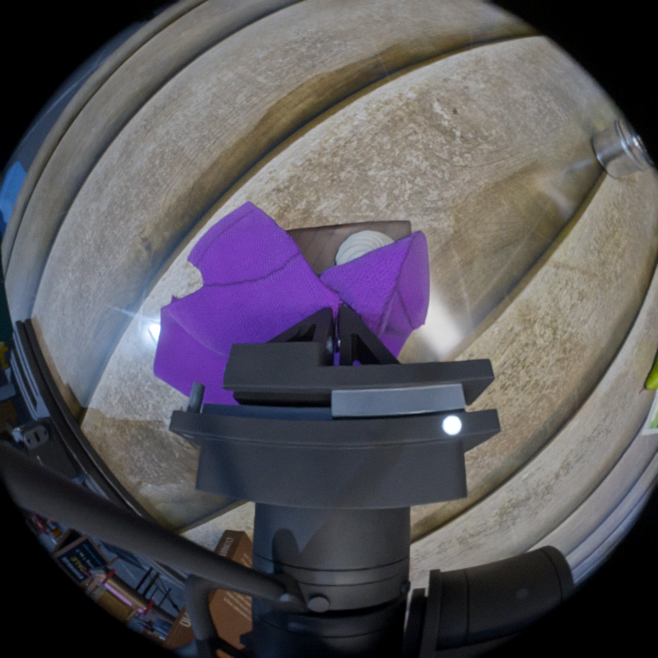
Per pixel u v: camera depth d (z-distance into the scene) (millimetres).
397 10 143
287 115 182
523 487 208
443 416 69
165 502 252
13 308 255
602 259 169
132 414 235
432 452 67
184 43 168
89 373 236
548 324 186
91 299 222
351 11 150
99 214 209
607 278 171
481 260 186
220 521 245
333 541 58
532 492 208
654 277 154
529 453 203
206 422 75
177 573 250
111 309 220
